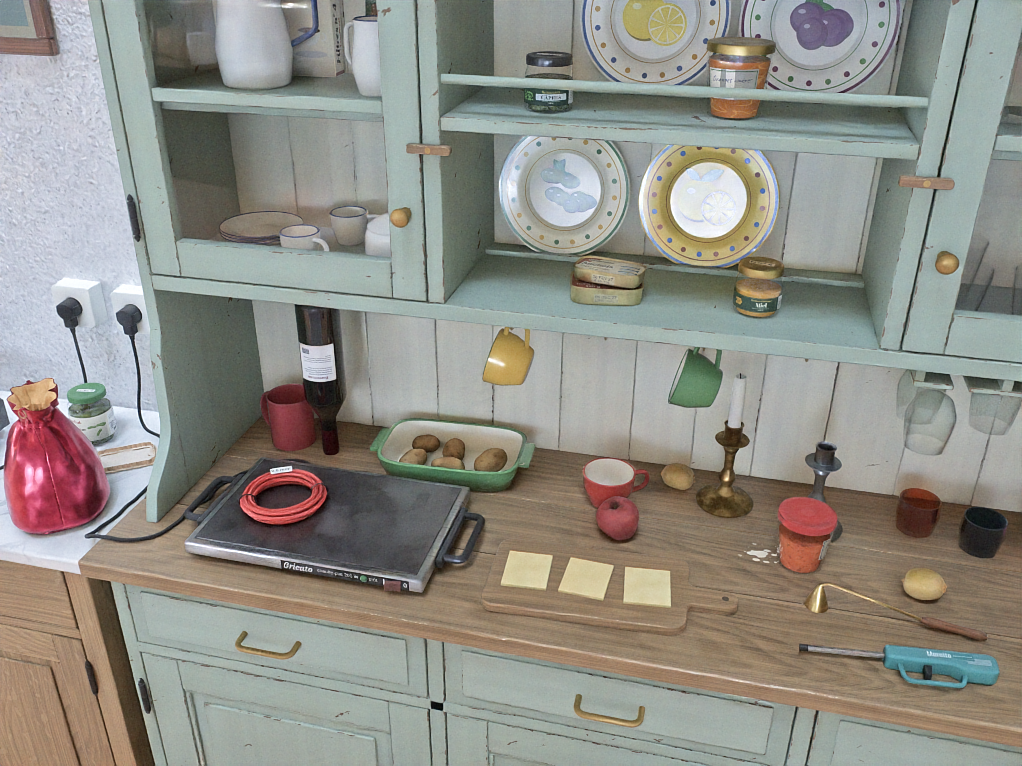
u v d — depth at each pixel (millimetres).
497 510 1544
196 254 1377
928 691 1198
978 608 1338
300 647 1432
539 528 1501
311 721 1526
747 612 1328
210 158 1536
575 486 1608
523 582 1351
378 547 1397
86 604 1562
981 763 1217
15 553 1509
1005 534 1493
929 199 1098
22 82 1662
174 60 1409
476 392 1695
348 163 1555
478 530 1444
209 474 1635
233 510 1478
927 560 1434
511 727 1406
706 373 1353
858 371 1503
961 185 1081
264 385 1805
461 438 1705
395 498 1510
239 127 1573
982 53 1016
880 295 1230
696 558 1435
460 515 1477
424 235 1279
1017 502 1538
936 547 1462
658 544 1466
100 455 1755
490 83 1172
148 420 1880
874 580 1391
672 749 1346
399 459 1630
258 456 1688
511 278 1407
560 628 1297
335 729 1519
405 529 1436
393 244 1291
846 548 1459
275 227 1568
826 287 1381
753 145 1121
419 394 1727
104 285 1819
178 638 1491
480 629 1295
